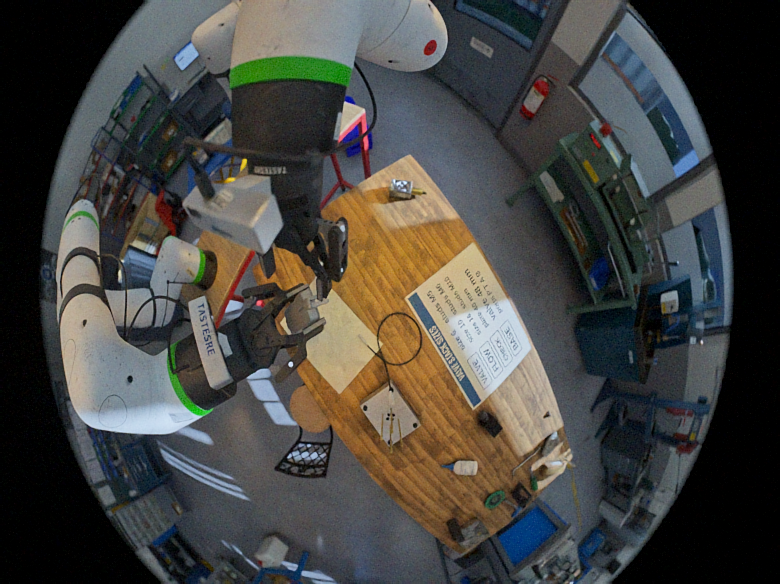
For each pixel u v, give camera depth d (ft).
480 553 2.710
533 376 1.899
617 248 2.287
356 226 2.165
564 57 1.669
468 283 2.065
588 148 2.125
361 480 4.096
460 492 1.668
